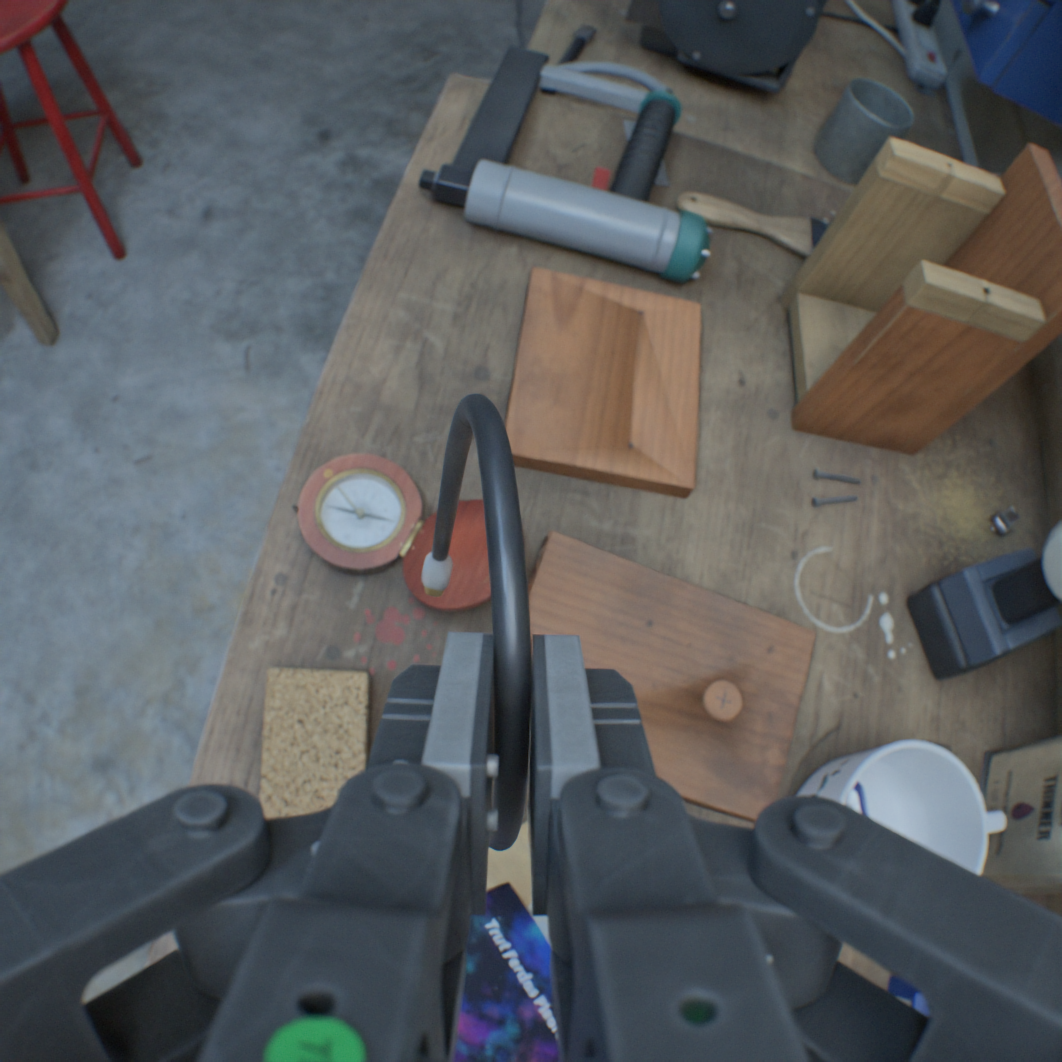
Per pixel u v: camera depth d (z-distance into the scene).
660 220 0.611
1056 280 0.445
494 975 0.432
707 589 0.560
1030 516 0.642
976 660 0.516
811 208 0.733
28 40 1.095
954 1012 0.051
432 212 0.645
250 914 0.065
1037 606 0.464
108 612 1.326
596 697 0.104
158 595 1.356
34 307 1.381
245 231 1.682
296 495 0.533
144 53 1.870
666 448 0.574
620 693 0.106
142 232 1.638
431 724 0.089
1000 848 0.484
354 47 1.985
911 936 0.055
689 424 0.586
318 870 0.062
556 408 0.571
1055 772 0.460
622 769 0.080
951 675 0.543
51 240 1.592
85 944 0.051
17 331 1.494
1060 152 0.720
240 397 1.529
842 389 0.561
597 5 0.908
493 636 0.110
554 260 0.647
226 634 1.355
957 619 0.530
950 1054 0.052
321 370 1.582
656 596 0.530
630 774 0.079
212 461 1.469
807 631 0.540
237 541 1.421
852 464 0.623
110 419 1.461
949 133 0.949
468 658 0.105
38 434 1.421
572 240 0.624
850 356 0.536
